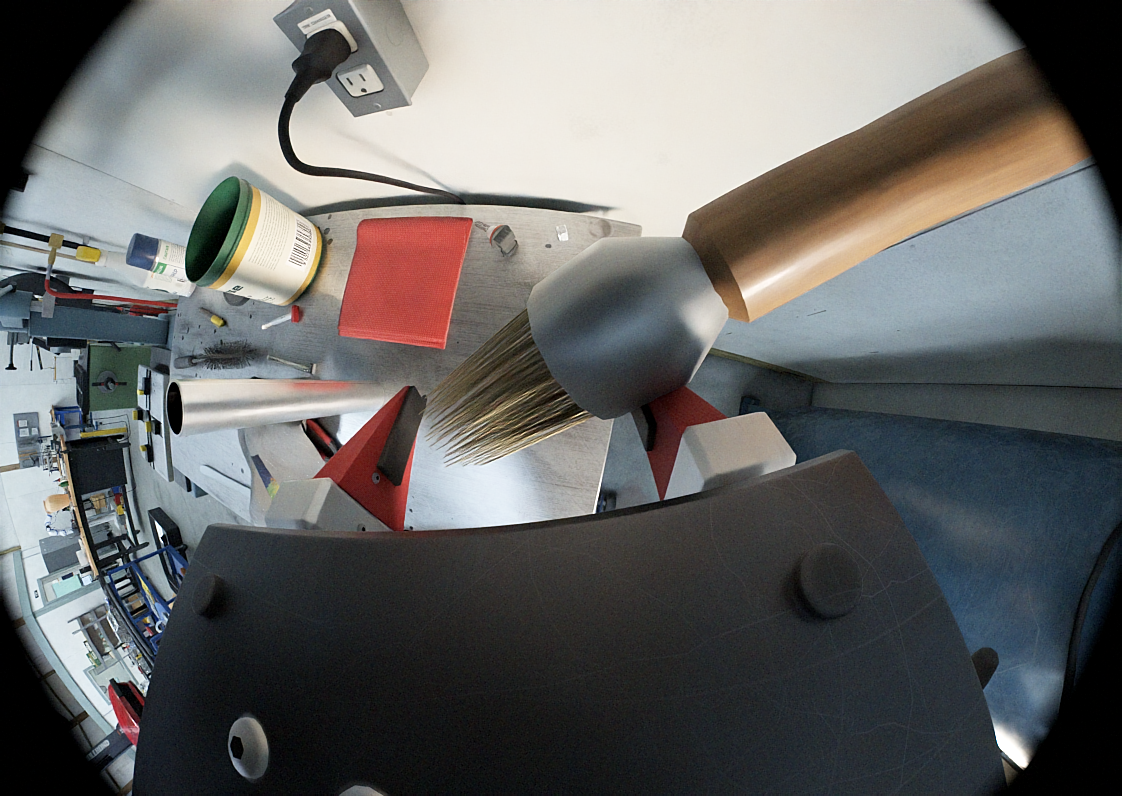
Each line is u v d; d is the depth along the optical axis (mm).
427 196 350
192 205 234
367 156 247
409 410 80
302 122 165
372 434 64
